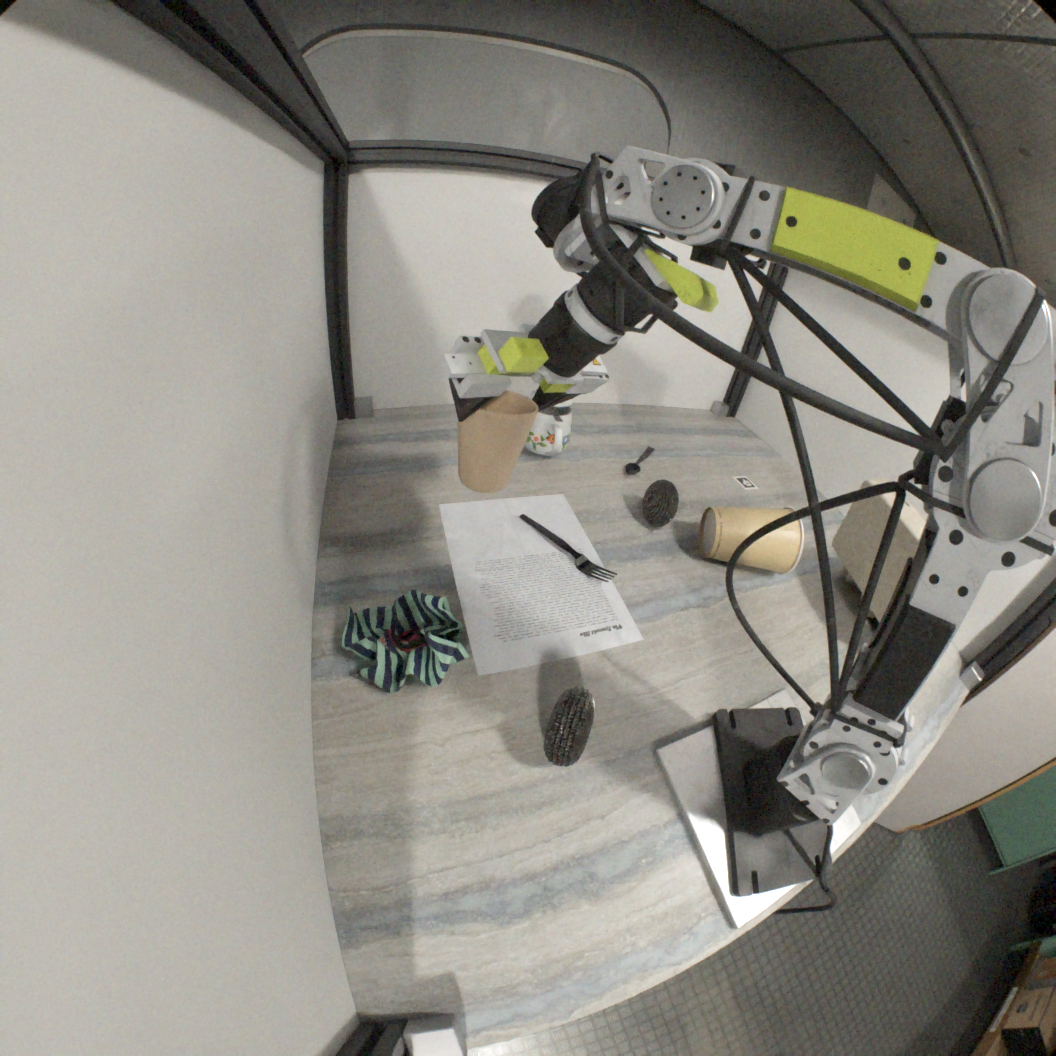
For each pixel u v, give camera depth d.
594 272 0.253
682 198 0.167
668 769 0.347
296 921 0.157
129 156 0.064
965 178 0.419
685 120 0.634
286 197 0.293
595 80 0.525
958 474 0.122
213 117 0.109
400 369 0.790
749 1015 0.461
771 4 0.257
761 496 0.782
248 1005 0.071
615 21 0.418
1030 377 0.073
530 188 0.590
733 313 0.895
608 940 0.227
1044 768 0.372
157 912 0.063
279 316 0.339
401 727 0.361
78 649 0.077
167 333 0.138
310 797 0.276
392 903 0.235
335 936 0.197
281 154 0.242
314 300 0.510
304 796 0.263
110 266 0.081
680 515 0.682
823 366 0.775
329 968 0.159
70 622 0.075
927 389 0.527
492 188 0.575
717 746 0.366
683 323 0.132
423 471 0.679
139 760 0.093
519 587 0.517
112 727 0.084
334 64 0.387
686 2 0.358
